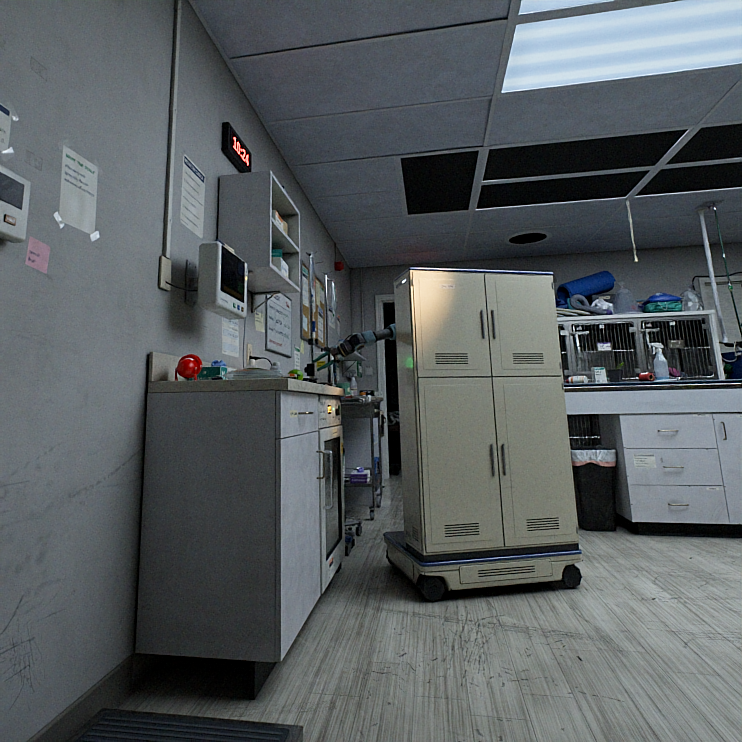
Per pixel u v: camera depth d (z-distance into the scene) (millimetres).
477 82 2853
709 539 3128
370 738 1313
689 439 3259
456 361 2415
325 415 2303
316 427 2121
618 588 2332
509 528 2312
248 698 1503
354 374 5826
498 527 2303
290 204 2781
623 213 4881
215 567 1583
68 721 1297
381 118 3212
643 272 5939
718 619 1992
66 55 1429
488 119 3215
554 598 2225
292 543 1683
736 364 4871
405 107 3070
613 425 3481
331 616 2079
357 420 4593
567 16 2370
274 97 2957
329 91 2911
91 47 1542
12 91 1231
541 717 1389
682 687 1526
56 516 1297
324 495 2157
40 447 1257
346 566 2731
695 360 4932
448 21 2410
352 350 2669
